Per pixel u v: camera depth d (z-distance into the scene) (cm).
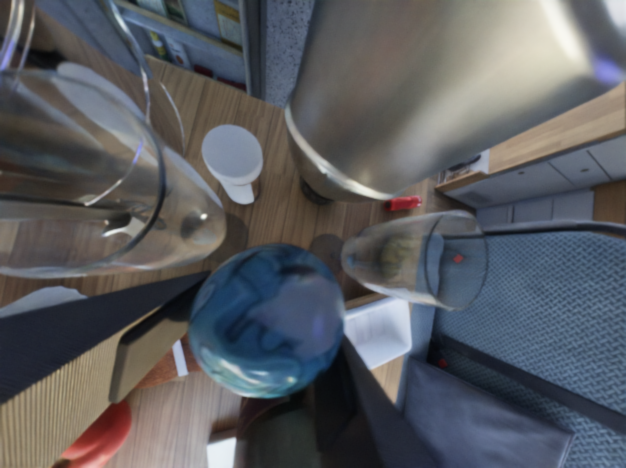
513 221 135.6
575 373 39.2
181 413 18.6
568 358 40.6
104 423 13.4
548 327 44.6
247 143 12.9
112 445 13.4
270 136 21.5
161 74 17.6
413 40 5.3
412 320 65.6
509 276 54.3
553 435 37.0
